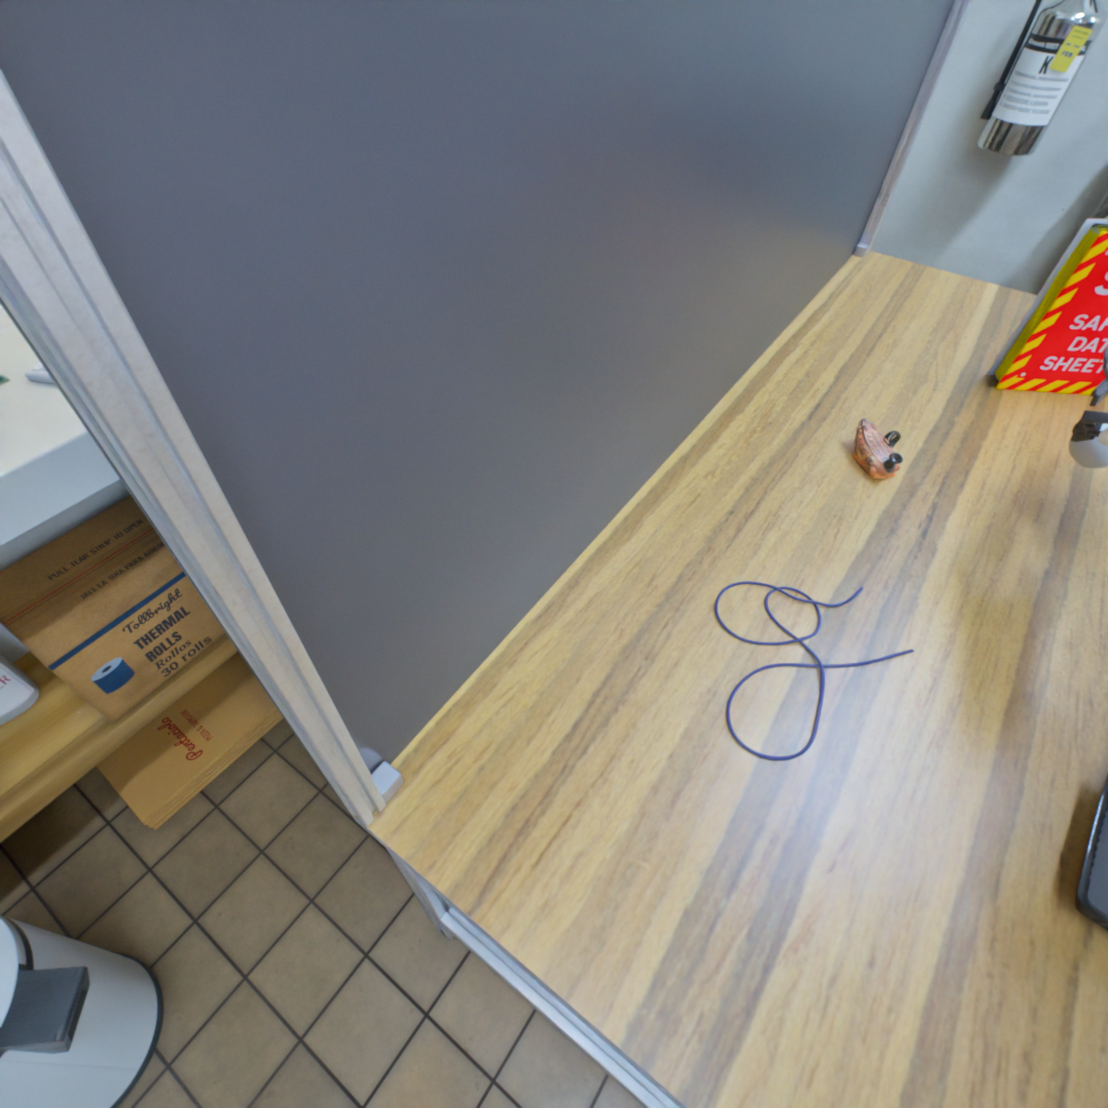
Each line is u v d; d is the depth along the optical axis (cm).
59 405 81.0
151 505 31.0
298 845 130.4
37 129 22.1
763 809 69.1
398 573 54.5
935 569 93.2
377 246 36.6
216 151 27.1
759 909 62.5
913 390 124.7
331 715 50.5
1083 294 110.1
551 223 49.6
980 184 224.5
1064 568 93.9
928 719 76.9
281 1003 112.6
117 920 120.7
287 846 130.2
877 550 95.5
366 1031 110.3
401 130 34.3
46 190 20.7
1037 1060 55.1
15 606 101.3
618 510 98.9
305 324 34.9
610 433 80.9
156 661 110.9
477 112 38.2
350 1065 107.1
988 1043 55.9
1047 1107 53.1
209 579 33.9
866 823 68.4
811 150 96.2
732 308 99.8
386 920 121.7
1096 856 66.6
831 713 77.1
